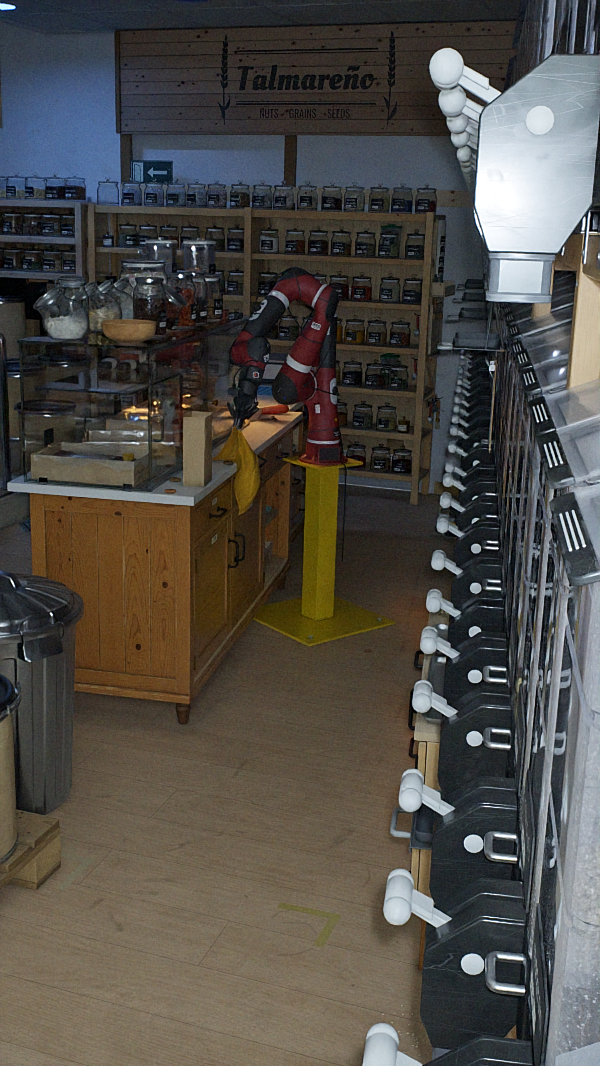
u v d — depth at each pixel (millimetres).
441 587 5476
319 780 3570
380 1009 2545
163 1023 2482
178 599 3794
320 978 2643
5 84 7650
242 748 3769
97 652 3922
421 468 7271
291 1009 2537
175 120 7195
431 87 6634
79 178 7638
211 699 4141
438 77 895
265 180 7219
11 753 2804
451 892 1322
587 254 1214
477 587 2202
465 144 1600
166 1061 2371
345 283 7098
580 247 1279
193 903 2916
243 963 2688
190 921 2841
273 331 7153
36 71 7554
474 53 6512
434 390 7137
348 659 4552
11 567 5593
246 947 2747
